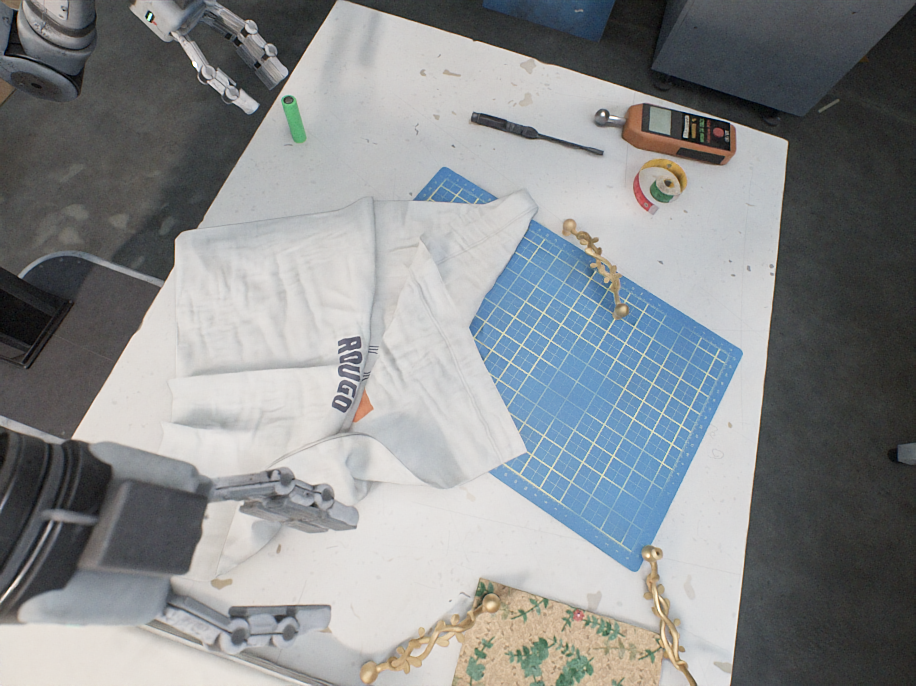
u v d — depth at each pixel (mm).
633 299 610
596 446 545
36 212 1514
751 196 682
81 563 175
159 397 529
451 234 614
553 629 480
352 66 704
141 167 1596
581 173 672
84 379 1102
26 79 672
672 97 1881
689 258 640
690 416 565
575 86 724
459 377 554
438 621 479
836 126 1899
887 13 1406
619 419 558
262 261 589
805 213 1745
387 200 633
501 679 463
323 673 457
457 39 738
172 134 1647
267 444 514
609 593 499
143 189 1569
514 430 542
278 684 425
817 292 1638
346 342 545
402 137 668
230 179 626
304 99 677
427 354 551
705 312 615
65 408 1078
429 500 516
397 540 500
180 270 577
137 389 530
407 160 656
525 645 474
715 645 490
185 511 198
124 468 203
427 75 709
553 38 1935
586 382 569
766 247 656
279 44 1815
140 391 529
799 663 1259
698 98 1890
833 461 1446
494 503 520
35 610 170
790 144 1849
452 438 534
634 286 616
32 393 1083
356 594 481
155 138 1637
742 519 534
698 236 653
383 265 596
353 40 721
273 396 536
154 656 425
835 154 1850
